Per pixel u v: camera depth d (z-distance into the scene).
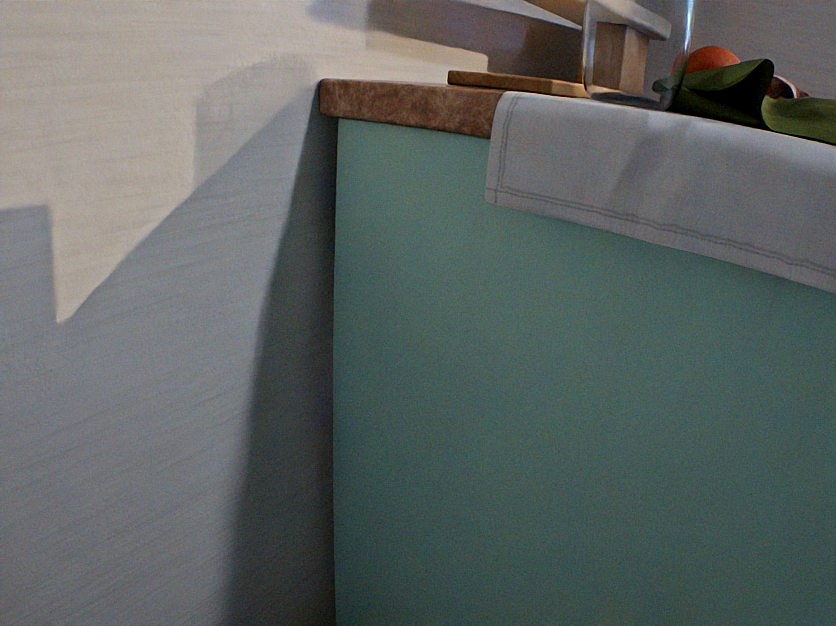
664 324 0.321
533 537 0.431
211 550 0.484
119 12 0.285
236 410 0.464
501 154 0.337
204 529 0.470
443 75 0.553
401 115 0.386
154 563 0.430
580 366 0.364
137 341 0.367
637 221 0.296
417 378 0.460
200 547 0.471
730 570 0.330
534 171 0.327
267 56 0.381
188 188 0.366
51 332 0.313
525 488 0.422
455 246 0.400
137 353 0.370
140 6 0.294
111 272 0.337
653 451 0.346
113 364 0.356
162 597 0.447
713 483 0.325
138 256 0.350
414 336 0.449
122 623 0.414
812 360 0.270
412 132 0.394
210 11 0.333
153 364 0.383
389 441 0.505
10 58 0.244
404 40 0.491
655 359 0.330
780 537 0.303
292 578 0.604
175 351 0.396
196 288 0.396
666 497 0.348
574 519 0.401
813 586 0.293
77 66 0.277
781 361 0.281
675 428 0.333
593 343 0.354
